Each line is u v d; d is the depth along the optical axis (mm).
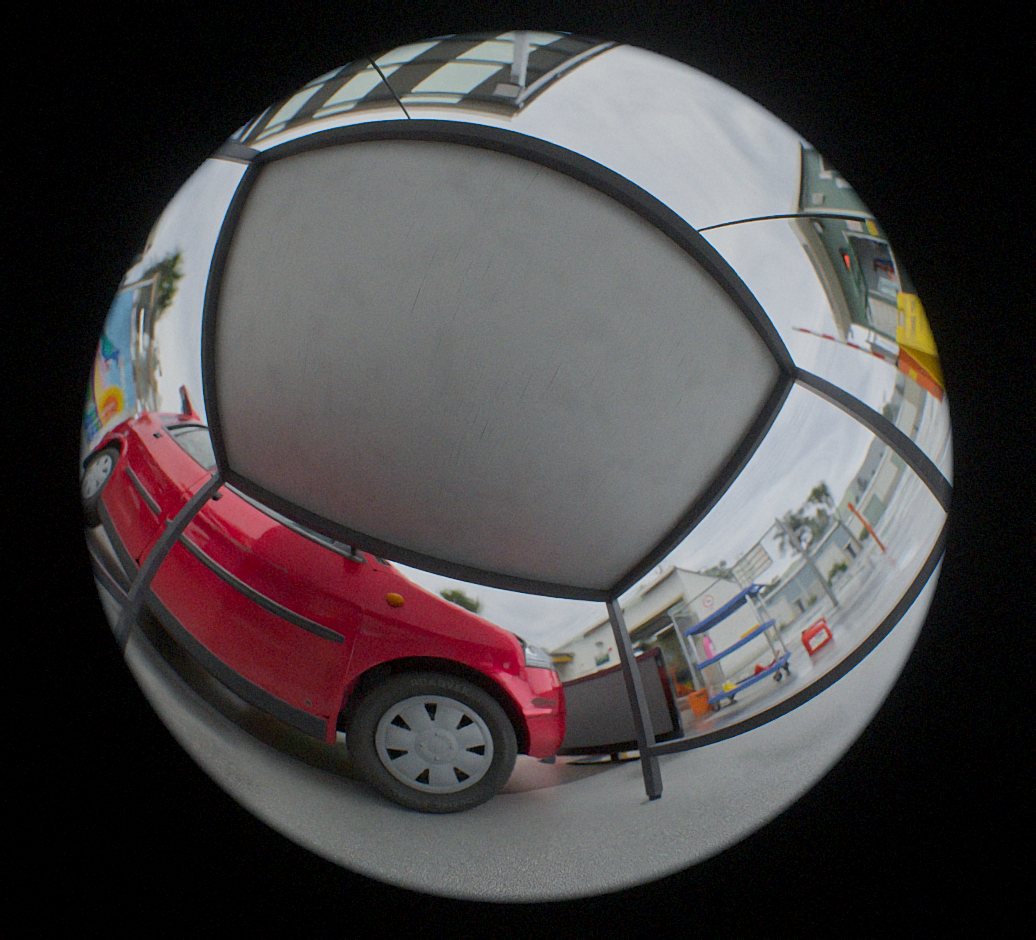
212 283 169
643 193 213
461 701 602
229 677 202
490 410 475
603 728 975
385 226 264
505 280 346
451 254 313
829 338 1561
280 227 192
